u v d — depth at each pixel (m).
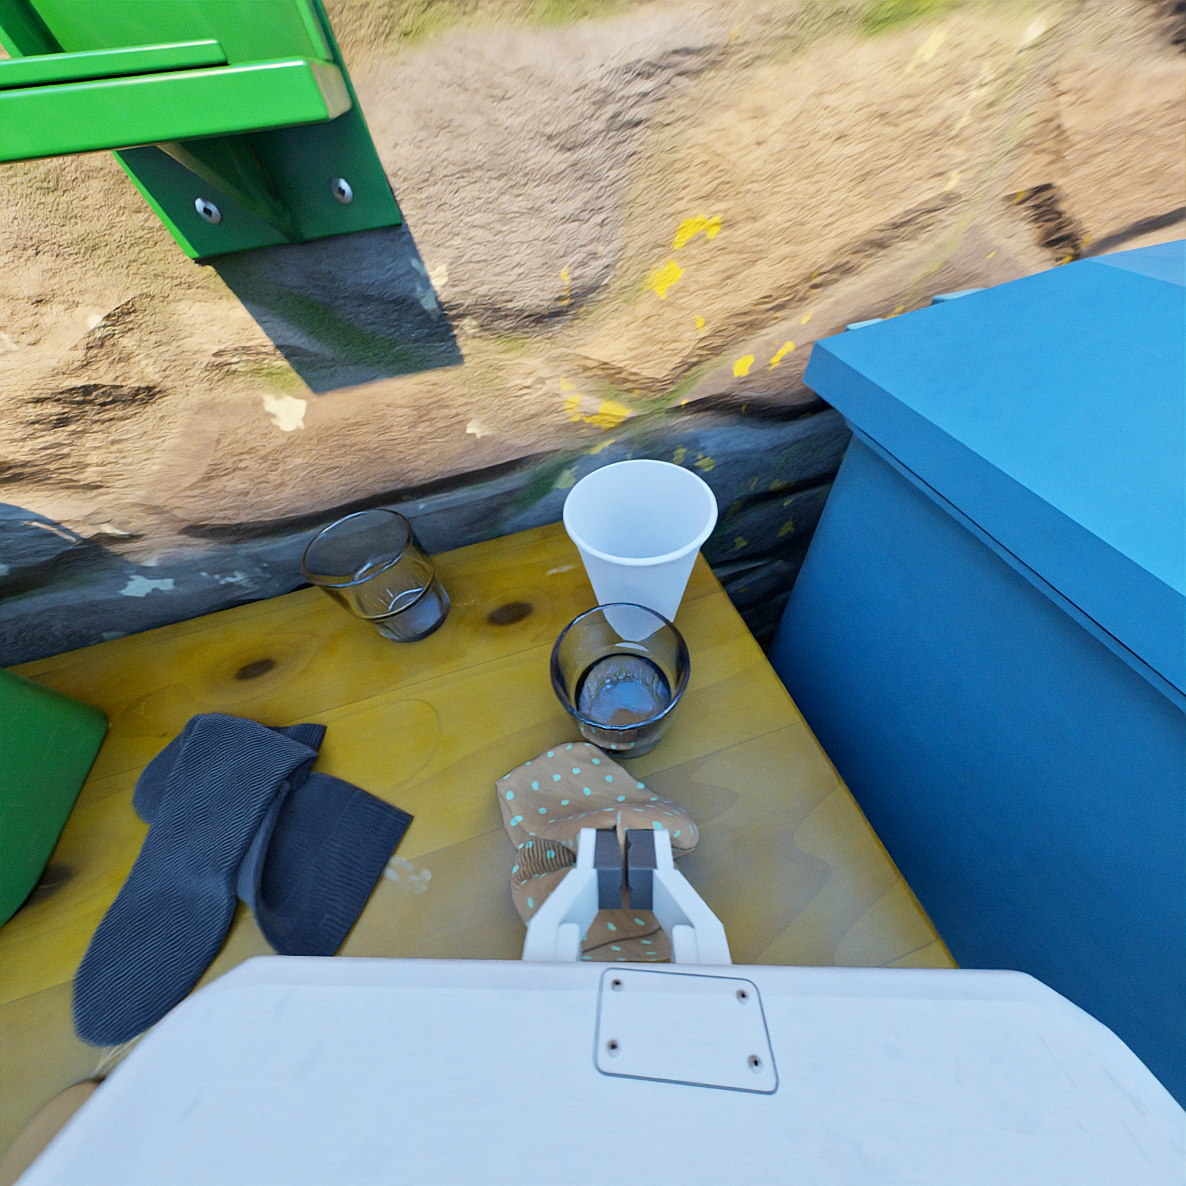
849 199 0.256
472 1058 0.076
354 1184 0.063
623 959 0.171
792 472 0.442
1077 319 0.159
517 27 0.170
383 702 0.285
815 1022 0.080
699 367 0.314
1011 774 0.206
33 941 0.217
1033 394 0.160
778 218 0.252
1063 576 0.147
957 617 0.210
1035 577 0.158
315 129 0.172
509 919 0.208
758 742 0.251
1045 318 0.166
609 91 0.191
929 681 0.241
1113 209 0.315
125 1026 0.191
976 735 0.219
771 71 0.202
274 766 0.240
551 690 0.282
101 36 0.143
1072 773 0.177
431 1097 0.071
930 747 0.255
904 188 0.260
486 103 0.183
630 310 0.268
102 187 0.170
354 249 0.207
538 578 0.344
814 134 0.226
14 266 0.179
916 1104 0.069
